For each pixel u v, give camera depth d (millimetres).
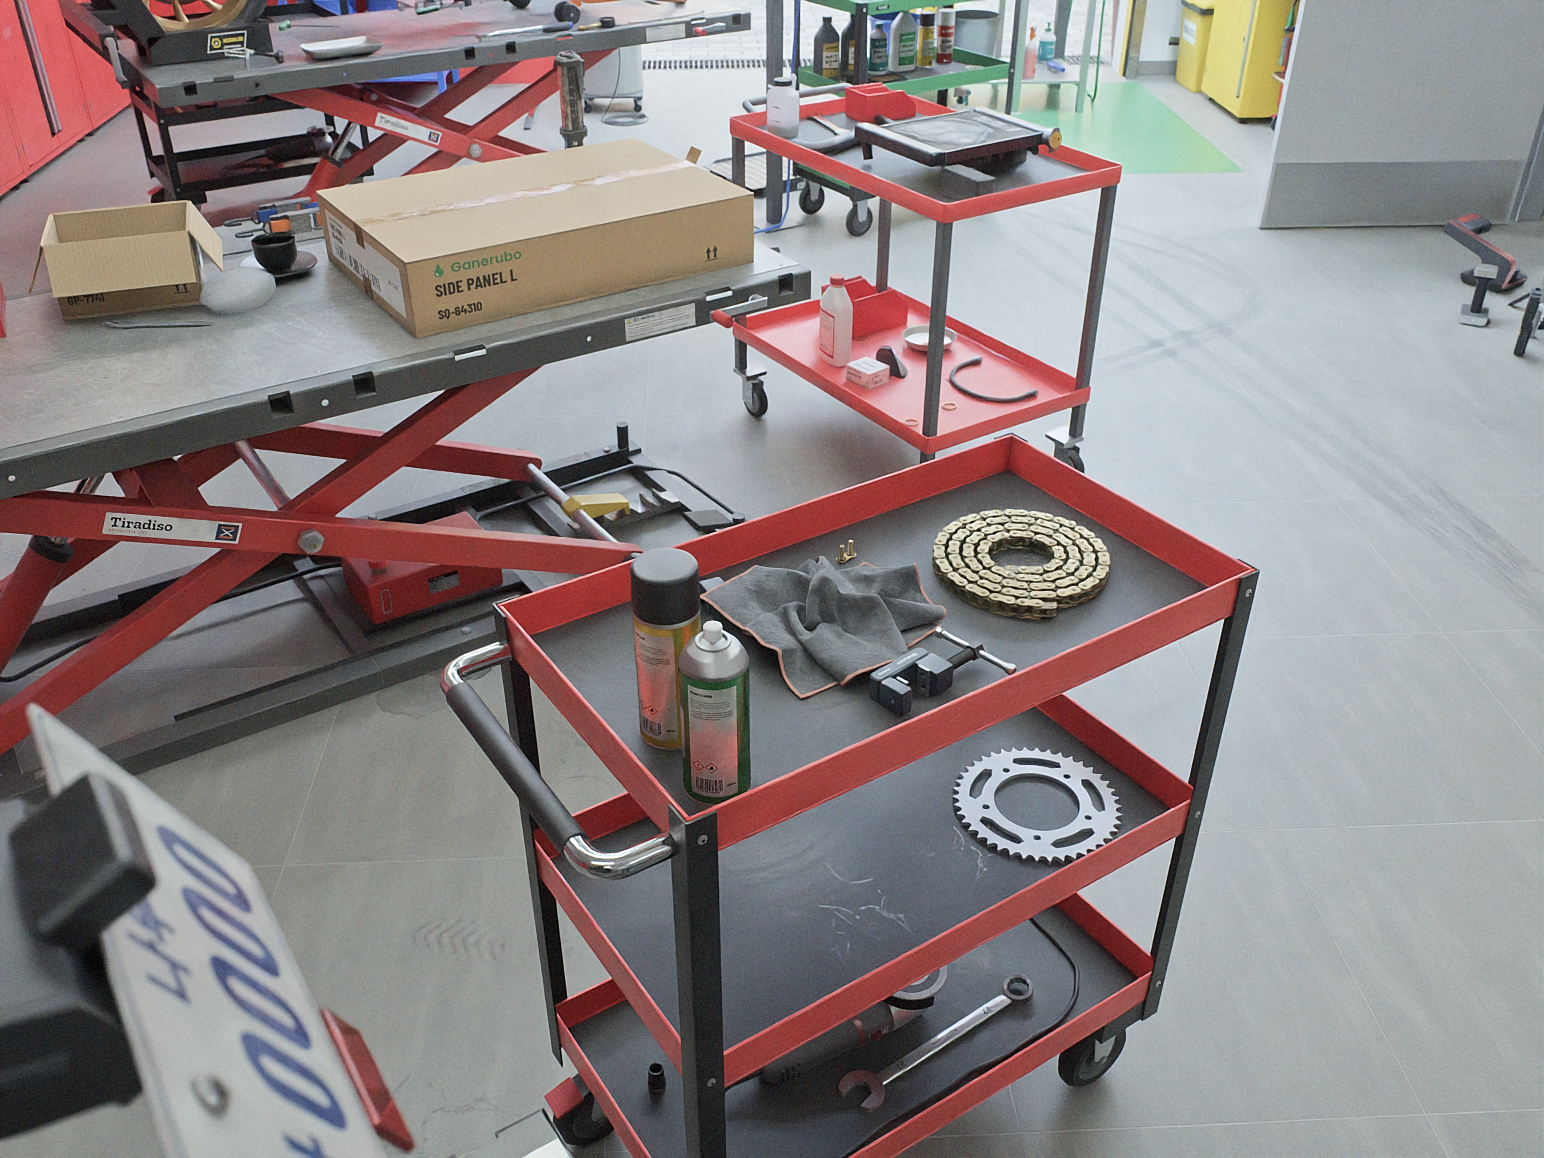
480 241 2575
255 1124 353
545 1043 2093
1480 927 2292
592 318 2650
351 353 2504
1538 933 2281
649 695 1322
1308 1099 2009
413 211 2726
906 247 5160
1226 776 2614
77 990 342
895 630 1494
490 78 5242
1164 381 4139
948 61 5442
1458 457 3722
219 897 462
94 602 3030
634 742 1363
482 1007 2151
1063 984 1937
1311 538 3360
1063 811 1773
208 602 2634
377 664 2838
